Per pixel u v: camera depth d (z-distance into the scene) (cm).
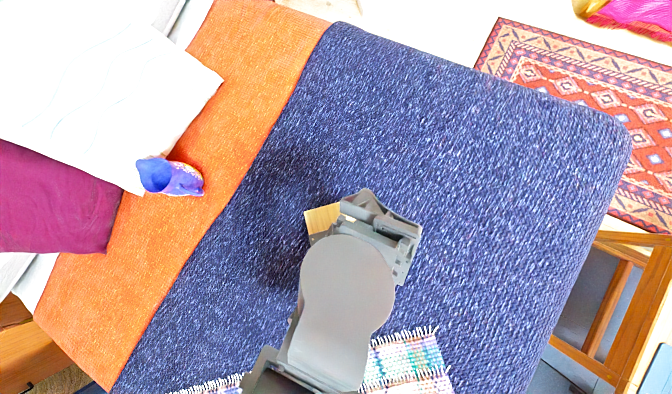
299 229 51.4
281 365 11.5
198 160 59.2
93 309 58.2
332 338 8.1
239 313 50.8
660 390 50.2
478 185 46.5
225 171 57.4
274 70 60.1
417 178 48.7
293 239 51.2
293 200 52.6
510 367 41.2
